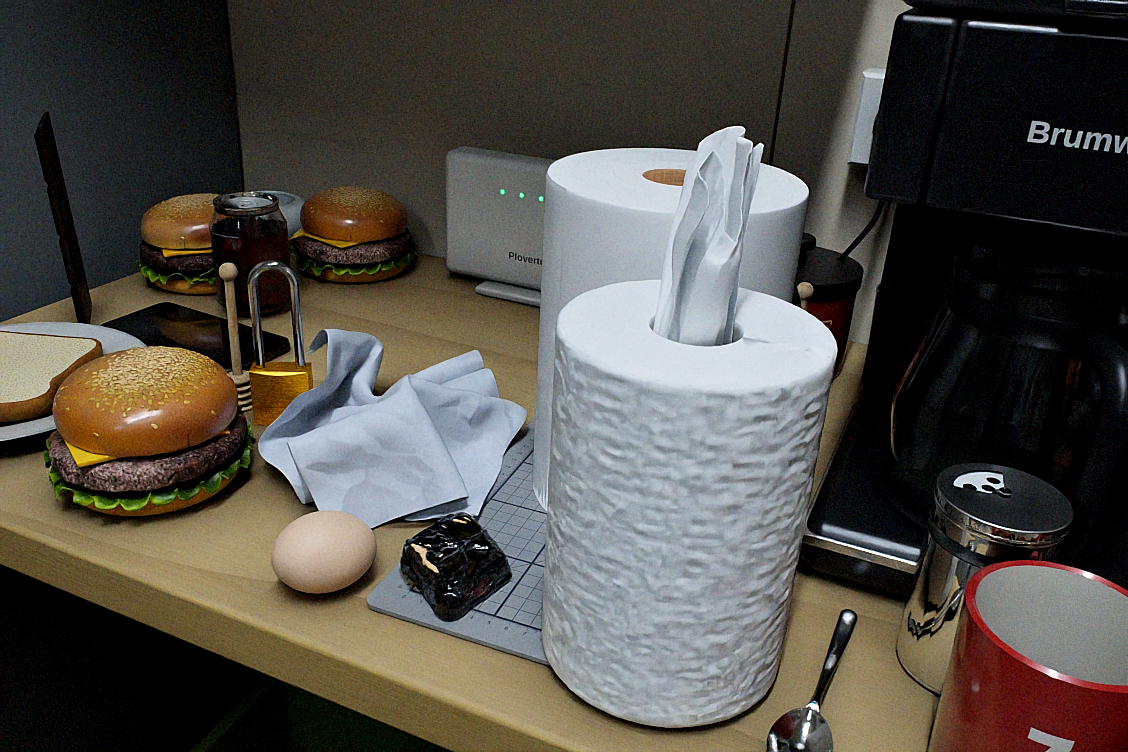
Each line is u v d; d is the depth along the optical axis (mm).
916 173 442
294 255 1011
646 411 374
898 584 526
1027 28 403
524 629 498
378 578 535
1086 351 449
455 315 885
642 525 396
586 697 449
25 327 772
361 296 916
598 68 889
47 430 627
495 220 914
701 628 414
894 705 467
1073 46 398
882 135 442
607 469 394
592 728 445
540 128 936
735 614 416
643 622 416
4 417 642
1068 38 398
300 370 670
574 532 421
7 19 813
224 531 568
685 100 866
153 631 1038
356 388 676
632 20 859
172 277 891
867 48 787
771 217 490
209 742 1058
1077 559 510
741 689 440
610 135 908
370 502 579
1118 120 401
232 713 1097
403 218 954
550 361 556
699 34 839
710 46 839
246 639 507
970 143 428
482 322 873
